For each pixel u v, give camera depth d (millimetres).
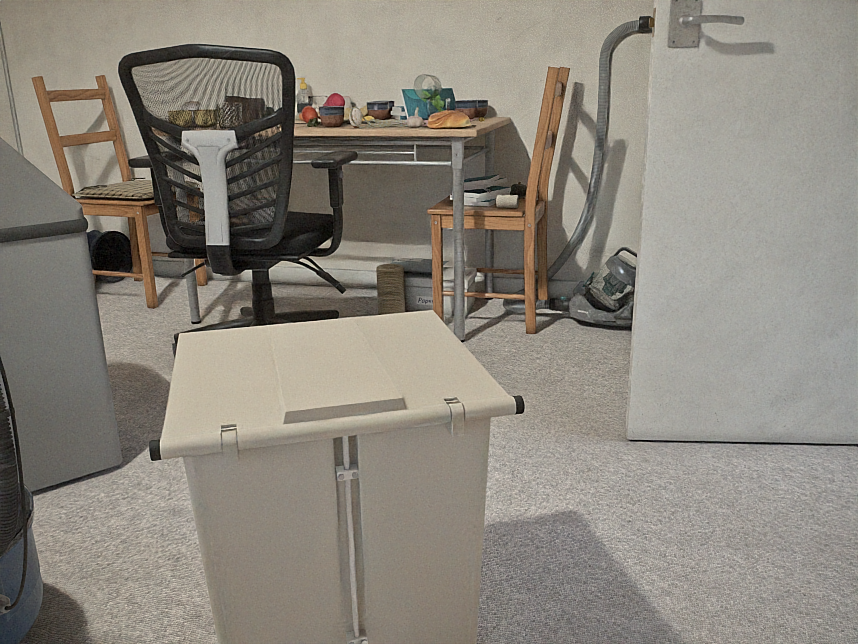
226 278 3647
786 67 1688
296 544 1040
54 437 1781
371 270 3461
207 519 993
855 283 1824
